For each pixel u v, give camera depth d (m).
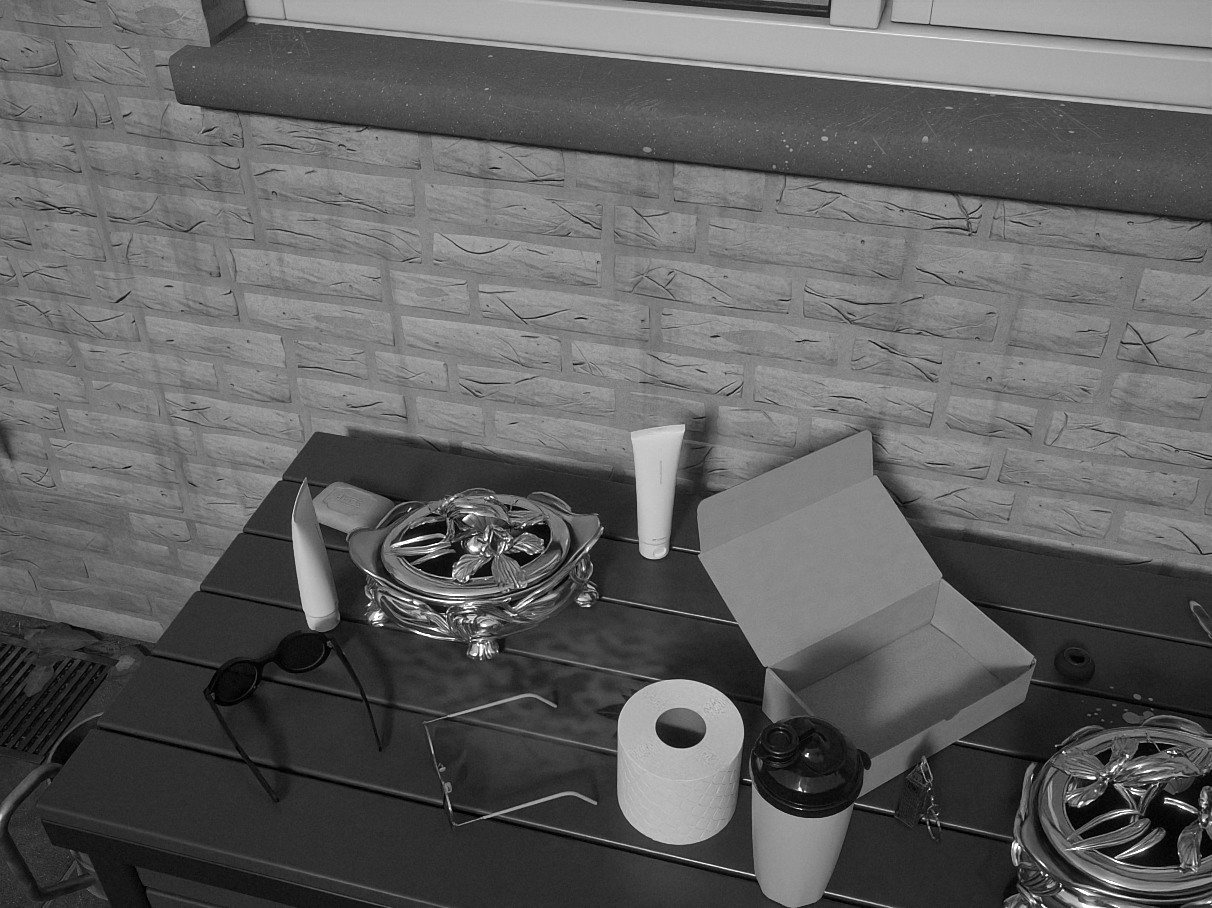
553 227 1.452
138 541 2.008
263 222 1.562
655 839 1.162
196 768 1.231
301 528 1.269
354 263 1.562
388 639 1.361
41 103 1.541
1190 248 1.266
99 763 1.237
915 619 1.348
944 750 1.240
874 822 1.177
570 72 1.368
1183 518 1.464
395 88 1.353
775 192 1.354
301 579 1.318
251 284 1.624
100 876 1.296
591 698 1.295
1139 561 1.513
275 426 1.768
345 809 1.193
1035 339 1.373
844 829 1.046
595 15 1.376
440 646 1.353
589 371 1.562
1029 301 1.351
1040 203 1.280
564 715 1.278
